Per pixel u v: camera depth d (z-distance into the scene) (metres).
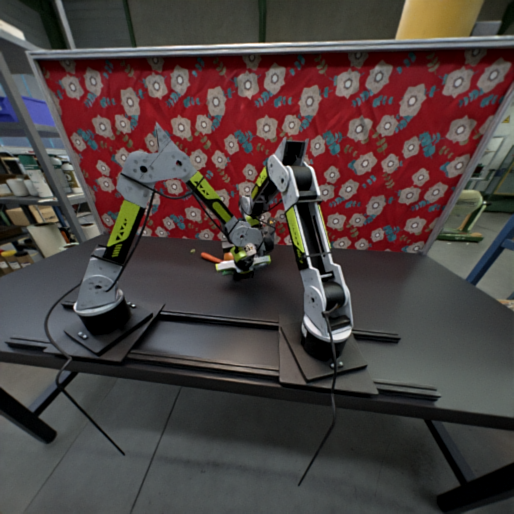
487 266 0.926
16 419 0.746
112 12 4.351
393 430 0.950
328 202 0.896
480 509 0.739
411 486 0.787
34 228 1.315
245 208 0.650
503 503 0.753
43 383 1.112
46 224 1.412
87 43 4.672
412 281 0.738
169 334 0.495
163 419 0.971
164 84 0.744
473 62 0.625
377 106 0.706
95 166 0.934
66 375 0.935
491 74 0.634
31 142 0.987
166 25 4.371
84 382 1.121
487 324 0.548
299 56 0.663
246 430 0.939
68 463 0.826
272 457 0.856
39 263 0.802
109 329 0.442
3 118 0.973
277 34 4.271
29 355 0.438
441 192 0.823
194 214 1.002
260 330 0.513
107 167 0.930
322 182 0.856
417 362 0.440
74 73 0.759
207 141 0.826
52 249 1.412
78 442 0.887
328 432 0.336
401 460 0.855
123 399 1.047
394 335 0.481
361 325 0.535
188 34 4.409
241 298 0.628
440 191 0.821
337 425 0.964
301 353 0.407
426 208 0.861
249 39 4.353
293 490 0.772
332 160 0.809
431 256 2.723
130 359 0.423
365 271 0.798
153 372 0.412
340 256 0.918
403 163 0.786
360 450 0.882
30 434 0.824
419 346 0.478
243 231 0.485
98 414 0.984
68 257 0.854
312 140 0.781
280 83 0.704
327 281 0.409
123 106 0.796
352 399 0.377
